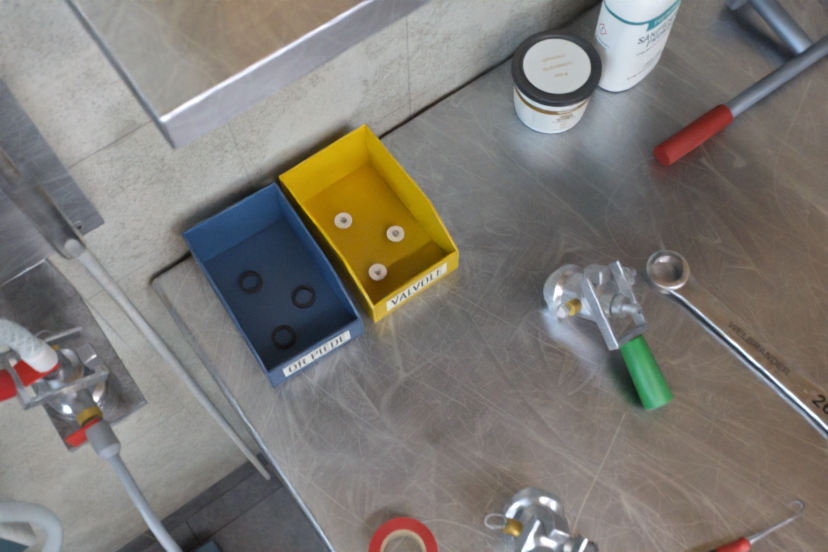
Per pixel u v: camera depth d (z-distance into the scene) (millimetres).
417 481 856
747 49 1048
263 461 1714
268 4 408
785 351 900
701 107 1018
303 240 929
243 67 394
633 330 866
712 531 832
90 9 409
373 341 914
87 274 883
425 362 904
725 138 1001
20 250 773
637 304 876
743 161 988
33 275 811
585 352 904
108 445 756
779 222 958
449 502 847
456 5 913
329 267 866
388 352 909
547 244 953
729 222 959
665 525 835
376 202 973
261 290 935
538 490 805
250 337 914
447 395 889
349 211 970
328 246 894
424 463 863
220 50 398
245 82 399
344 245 954
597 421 875
